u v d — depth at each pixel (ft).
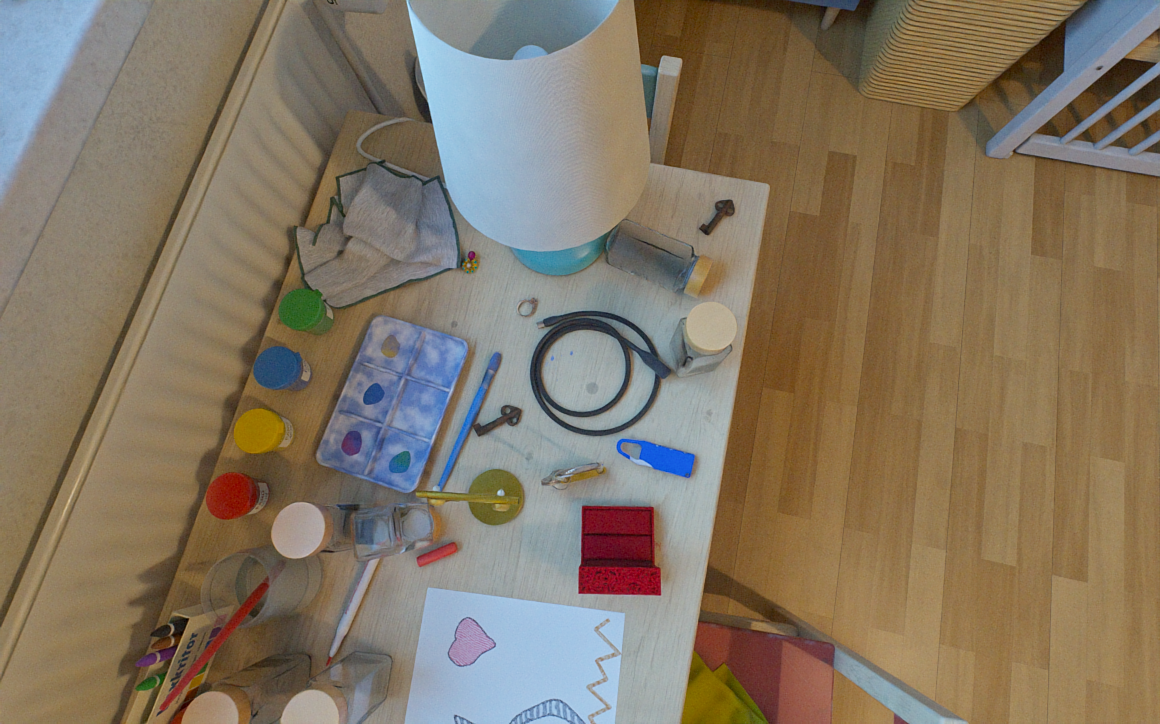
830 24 4.288
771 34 4.354
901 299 3.815
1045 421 3.592
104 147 1.635
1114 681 3.234
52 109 1.069
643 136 1.489
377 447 1.937
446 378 2.013
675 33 4.384
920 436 3.596
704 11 4.425
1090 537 3.420
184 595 1.878
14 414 1.545
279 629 1.844
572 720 1.752
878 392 3.671
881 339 3.754
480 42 1.550
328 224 2.162
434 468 1.951
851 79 4.235
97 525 1.652
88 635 1.704
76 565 1.612
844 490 3.532
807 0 4.007
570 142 1.244
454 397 2.009
